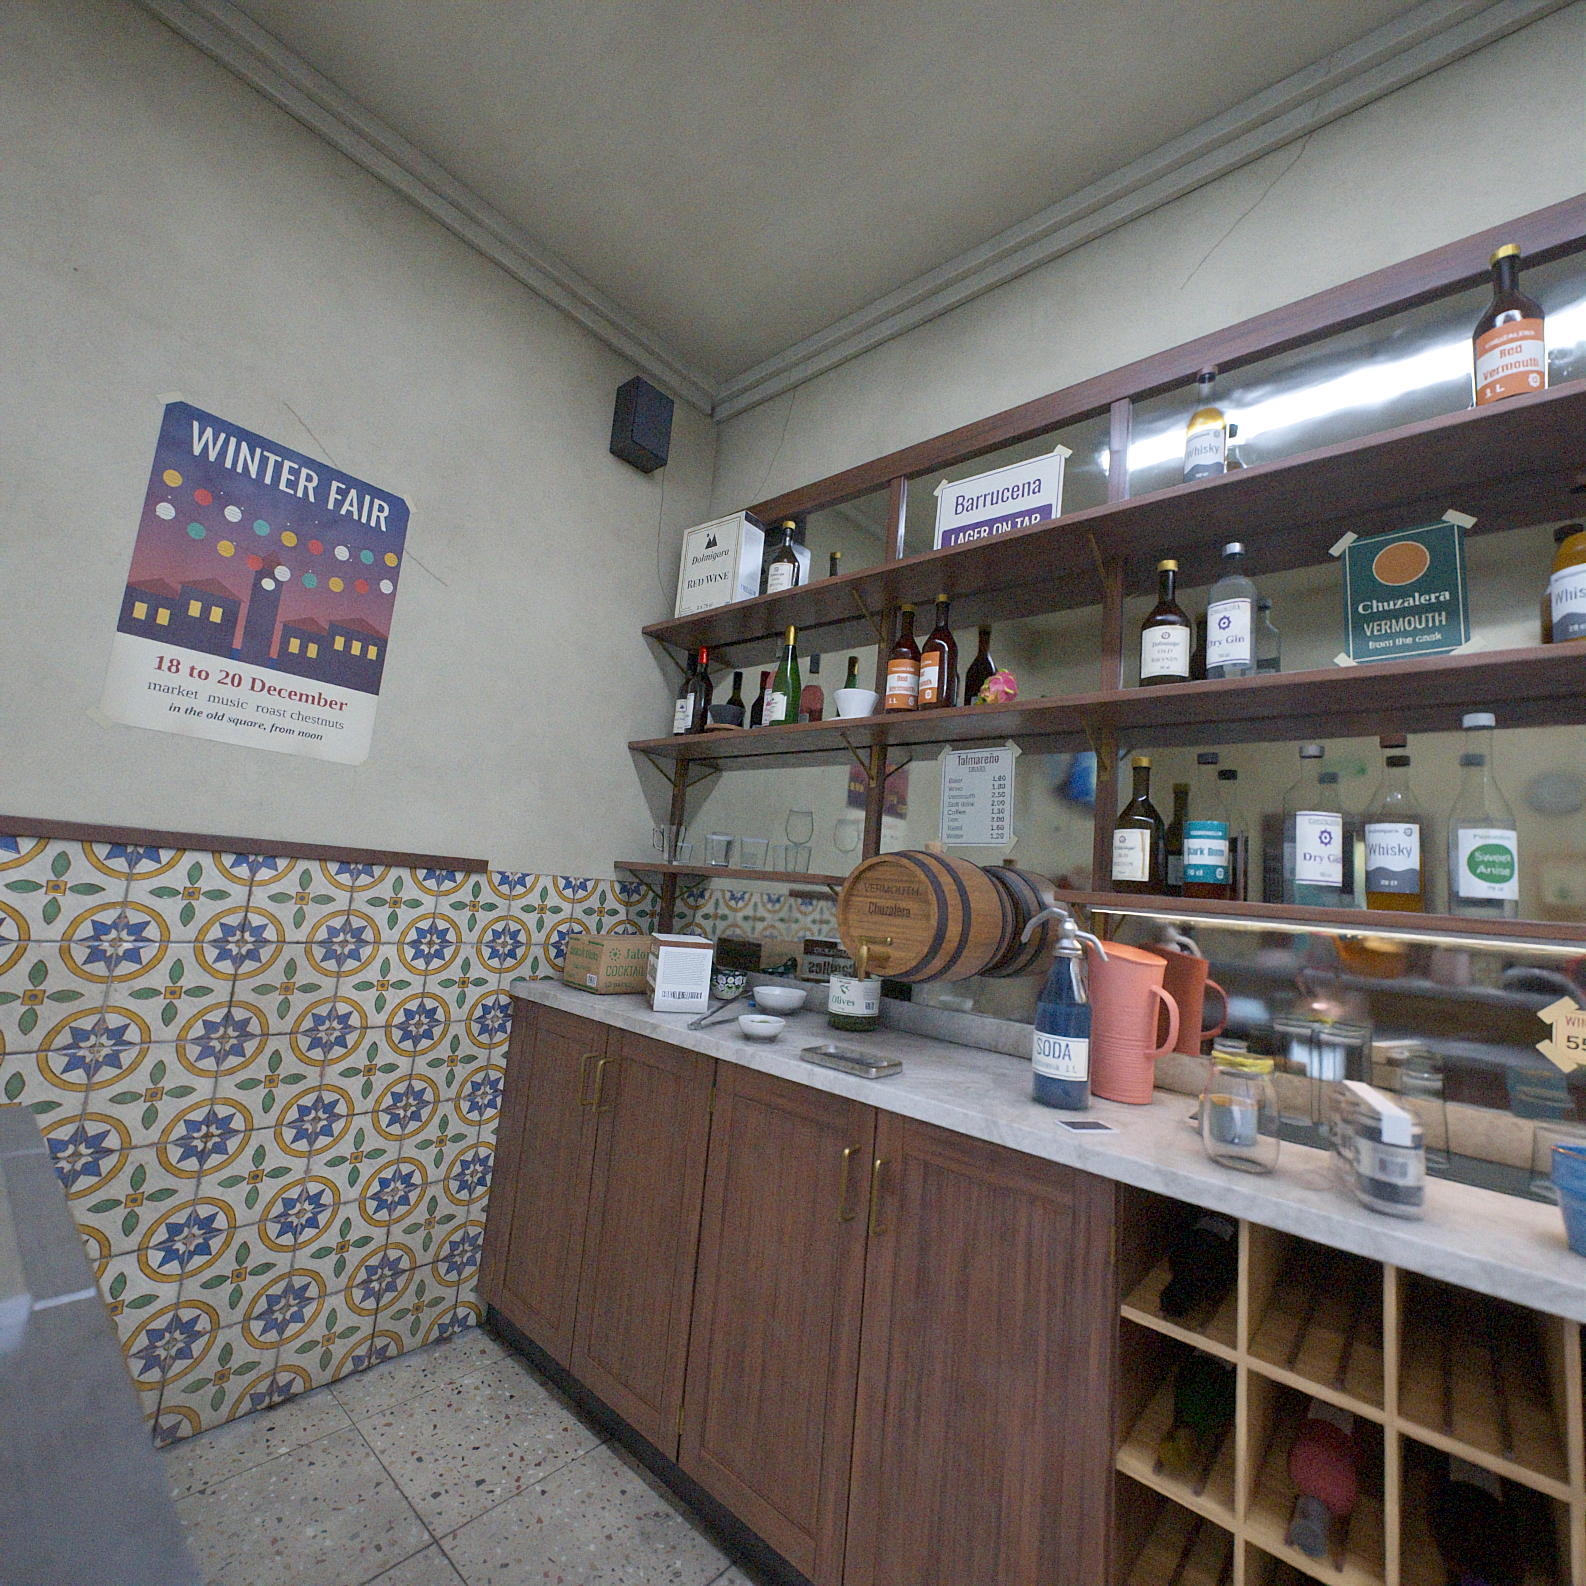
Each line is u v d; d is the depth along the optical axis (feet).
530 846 6.942
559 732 7.187
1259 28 4.761
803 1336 4.290
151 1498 1.164
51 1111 4.533
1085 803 5.320
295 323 5.560
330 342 5.735
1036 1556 3.339
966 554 5.522
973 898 4.895
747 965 7.189
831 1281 4.225
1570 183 4.133
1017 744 5.725
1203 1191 3.084
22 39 4.497
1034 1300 3.507
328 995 5.668
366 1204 5.849
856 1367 4.040
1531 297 4.142
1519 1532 3.042
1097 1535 3.193
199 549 5.107
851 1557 3.894
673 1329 4.933
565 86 5.484
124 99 4.846
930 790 6.163
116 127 4.815
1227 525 4.812
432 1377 5.803
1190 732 4.941
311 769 5.601
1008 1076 4.667
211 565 5.156
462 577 6.489
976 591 6.164
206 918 5.114
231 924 5.219
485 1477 4.900
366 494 5.910
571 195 6.363
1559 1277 2.429
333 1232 5.673
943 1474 3.659
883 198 6.140
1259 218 5.182
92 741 4.692
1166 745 5.026
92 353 4.715
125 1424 1.305
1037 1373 3.451
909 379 7.020
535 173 6.191
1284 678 4.020
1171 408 5.346
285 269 5.516
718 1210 4.836
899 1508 3.775
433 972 6.260
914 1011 5.908
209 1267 5.102
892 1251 4.004
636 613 7.897
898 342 7.180
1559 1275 2.445
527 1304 5.982
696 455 8.568
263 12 5.172
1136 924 4.979
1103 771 5.206
